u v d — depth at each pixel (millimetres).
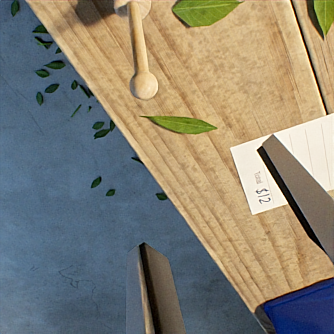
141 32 247
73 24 305
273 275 516
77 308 2107
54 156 1538
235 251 480
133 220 1782
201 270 2040
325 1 314
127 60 326
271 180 419
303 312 524
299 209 100
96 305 2111
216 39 324
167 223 1817
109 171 1610
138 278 121
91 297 2067
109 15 304
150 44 321
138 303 114
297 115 376
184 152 386
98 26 308
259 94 358
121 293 2076
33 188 1616
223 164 400
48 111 1425
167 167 395
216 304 2228
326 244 86
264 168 408
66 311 2112
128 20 261
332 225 88
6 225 1715
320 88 364
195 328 2345
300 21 325
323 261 511
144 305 113
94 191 1661
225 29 320
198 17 309
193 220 442
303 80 355
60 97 1399
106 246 1859
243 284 520
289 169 107
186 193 417
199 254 1966
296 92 362
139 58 227
